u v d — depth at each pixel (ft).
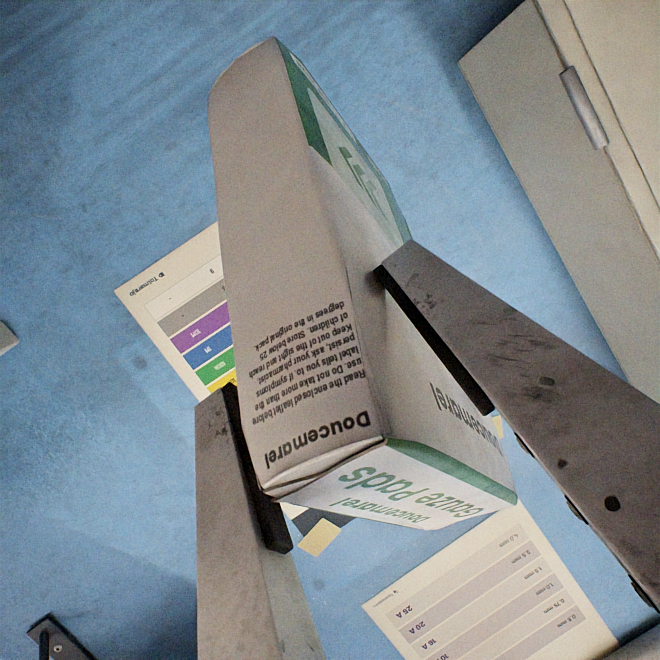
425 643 1.666
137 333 1.353
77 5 1.174
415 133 1.310
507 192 1.368
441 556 1.599
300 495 0.236
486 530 1.594
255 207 0.298
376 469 0.226
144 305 1.333
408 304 0.251
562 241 1.353
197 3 1.196
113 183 1.264
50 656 1.520
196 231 1.310
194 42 1.213
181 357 1.374
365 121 1.291
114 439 1.412
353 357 0.223
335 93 1.269
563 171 1.150
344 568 1.579
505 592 1.654
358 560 1.578
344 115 1.283
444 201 1.356
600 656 1.748
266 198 0.295
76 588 1.501
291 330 0.244
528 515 1.597
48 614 1.510
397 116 1.296
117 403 1.390
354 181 0.355
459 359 0.213
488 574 1.632
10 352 1.331
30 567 1.472
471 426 0.311
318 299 0.244
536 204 1.355
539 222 1.396
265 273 0.270
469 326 0.220
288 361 0.237
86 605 1.517
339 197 0.293
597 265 1.270
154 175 1.270
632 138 0.970
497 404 0.193
